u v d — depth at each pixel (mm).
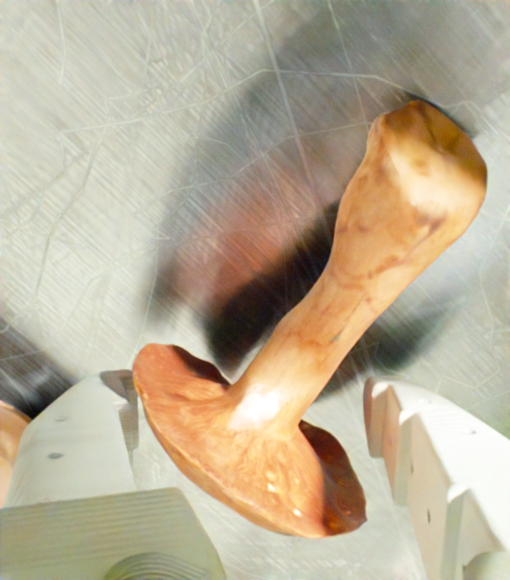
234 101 114
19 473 95
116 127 118
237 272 128
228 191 121
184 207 123
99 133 119
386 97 110
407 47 106
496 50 105
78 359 142
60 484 91
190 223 125
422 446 106
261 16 107
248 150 117
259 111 114
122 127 118
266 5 106
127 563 56
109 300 135
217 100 114
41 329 140
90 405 111
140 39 111
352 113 112
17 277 135
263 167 118
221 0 107
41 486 91
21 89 118
